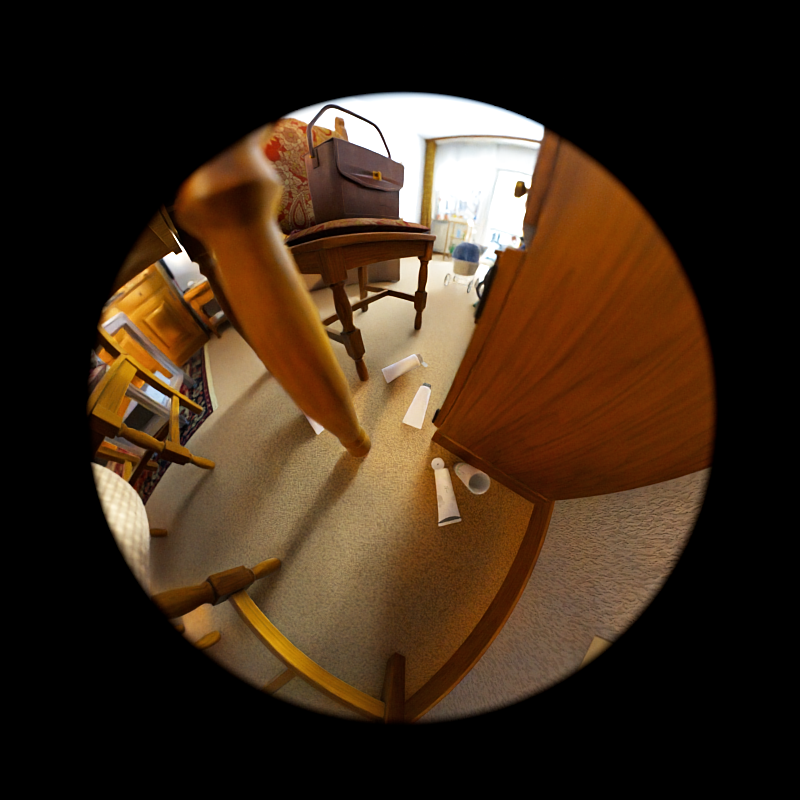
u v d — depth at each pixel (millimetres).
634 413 77
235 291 58
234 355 693
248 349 714
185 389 544
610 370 83
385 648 153
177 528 199
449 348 692
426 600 231
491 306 135
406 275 1422
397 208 296
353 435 297
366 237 239
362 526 329
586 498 202
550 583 147
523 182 67
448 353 672
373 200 231
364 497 368
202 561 179
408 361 553
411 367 562
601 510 153
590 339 85
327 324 525
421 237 350
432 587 250
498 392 204
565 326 96
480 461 366
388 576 265
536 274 84
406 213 1946
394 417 495
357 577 259
